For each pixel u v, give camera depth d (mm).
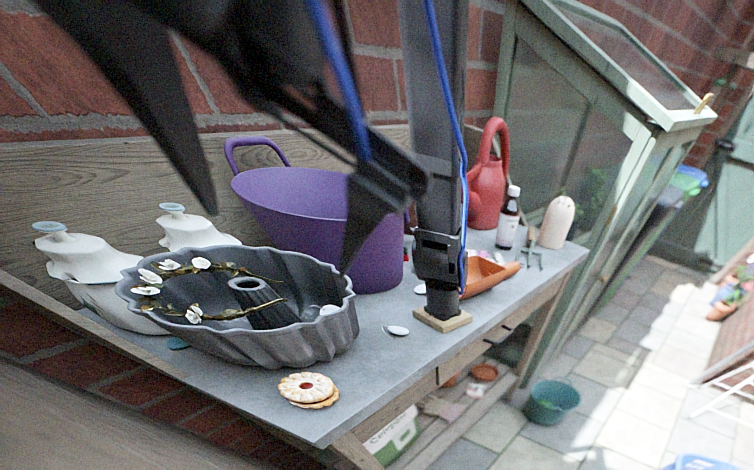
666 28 1090
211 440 668
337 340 350
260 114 397
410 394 487
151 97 117
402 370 402
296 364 343
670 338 2187
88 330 282
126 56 106
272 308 331
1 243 294
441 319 449
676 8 1056
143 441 238
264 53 105
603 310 2250
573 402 1413
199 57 330
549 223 657
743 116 1982
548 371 1736
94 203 323
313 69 110
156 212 363
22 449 105
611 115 589
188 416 589
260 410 330
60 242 275
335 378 374
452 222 305
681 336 2232
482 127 708
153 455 202
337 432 346
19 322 349
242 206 426
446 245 334
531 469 1332
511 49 570
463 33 197
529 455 1373
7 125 272
